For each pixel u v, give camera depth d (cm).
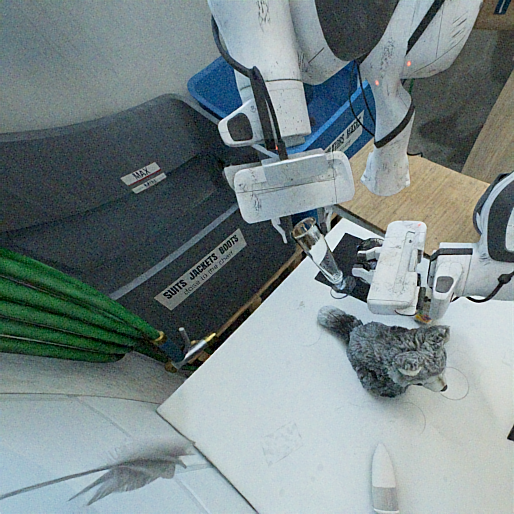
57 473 35.1
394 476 49.8
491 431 55.7
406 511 50.4
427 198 99.4
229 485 53.3
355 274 50.7
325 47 37.8
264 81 36.9
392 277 45.8
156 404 65.0
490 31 282.5
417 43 71.1
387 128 83.6
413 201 99.0
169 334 115.3
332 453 54.5
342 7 33.8
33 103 119.4
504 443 54.8
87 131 121.3
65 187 122.8
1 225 120.3
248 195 43.6
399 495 51.3
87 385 54.9
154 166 135.8
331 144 137.2
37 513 28.0
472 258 41.5
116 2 125.6
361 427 56.4
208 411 59.0
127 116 126.1
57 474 35.0
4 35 115.3
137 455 27.6
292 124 39.1
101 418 47.2
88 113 125.4
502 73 262.7
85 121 125.5
